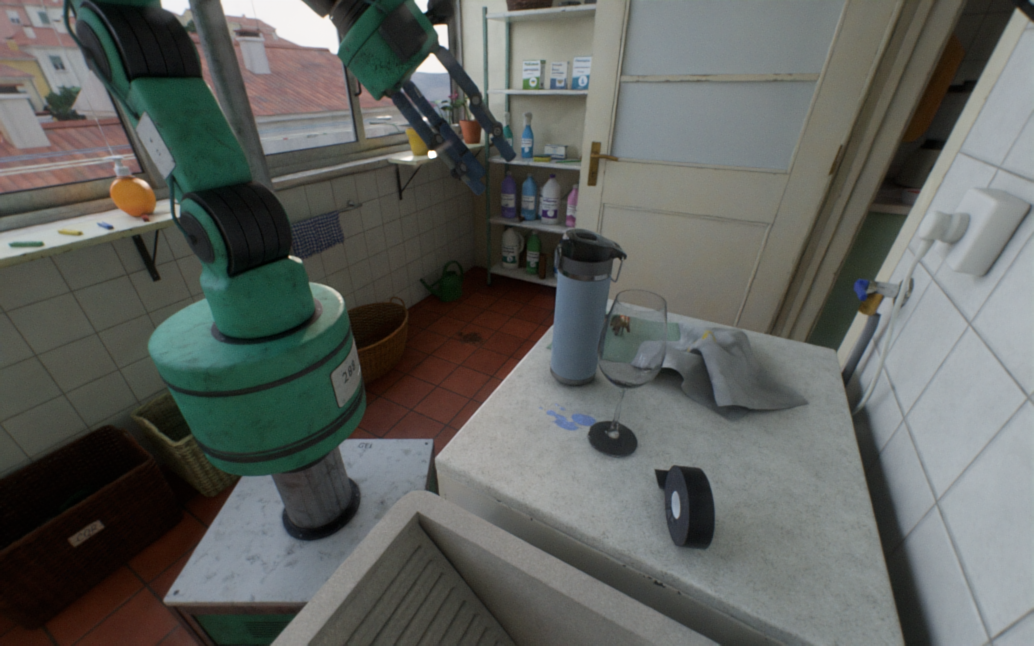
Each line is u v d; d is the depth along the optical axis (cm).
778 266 162.1
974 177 56.0
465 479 55.3
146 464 126.3
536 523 51.7
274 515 108.3
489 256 289.3
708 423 62.4
